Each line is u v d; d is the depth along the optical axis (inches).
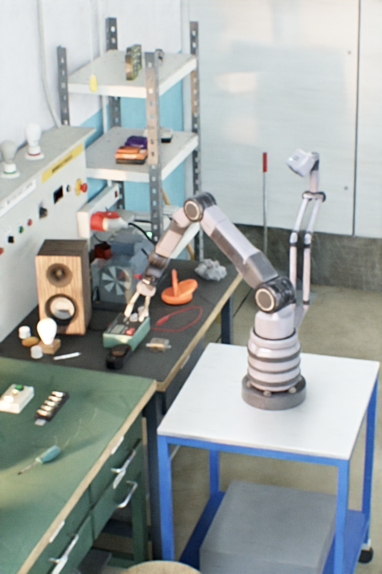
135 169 189.05
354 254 249.84
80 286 162.28
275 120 243.44
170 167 192.30
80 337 165.75
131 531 167.31
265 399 146.66
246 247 145.67
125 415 143.06
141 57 190.93
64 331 165.30
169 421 145.47
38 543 120.93
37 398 146.99
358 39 231.46
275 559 151.28
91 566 158.45
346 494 140.17
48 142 177.39
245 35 238.11
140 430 150.09
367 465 163.22
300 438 141.41
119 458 143.78
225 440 141.75
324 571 155.12
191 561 157.70
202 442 142.83
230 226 146.90
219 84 243.96
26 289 170.93
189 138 202.56
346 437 141.36
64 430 140.22
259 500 163.05
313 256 252.86
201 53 242.43
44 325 160.48
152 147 185.31
